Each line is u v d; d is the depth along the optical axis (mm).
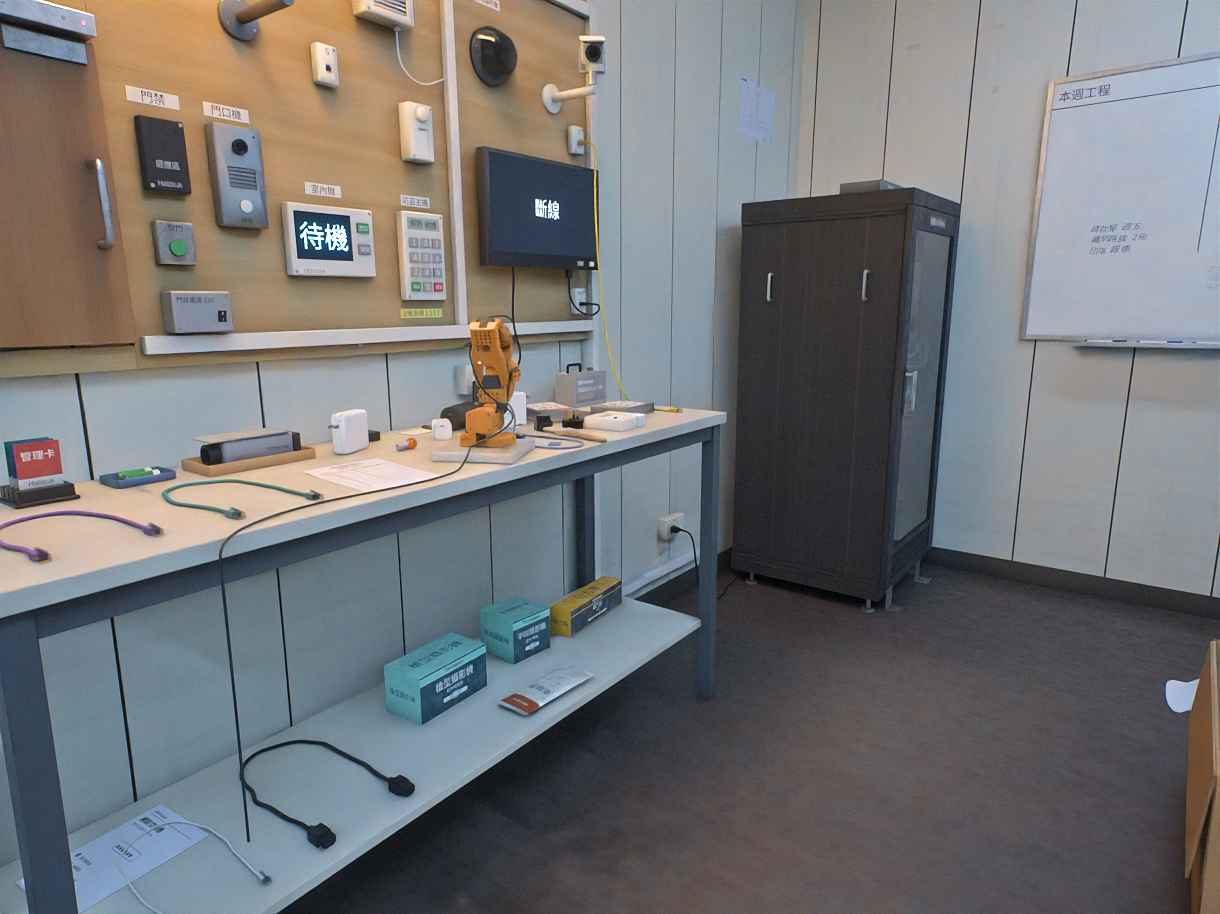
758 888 1483
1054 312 2835
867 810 1705
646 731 2012
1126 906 1450
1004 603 2844
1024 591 2959
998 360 2981
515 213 1886
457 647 1728
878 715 2087
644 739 1976
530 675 1815
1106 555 2876
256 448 1388
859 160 3171
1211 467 2650
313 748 1532
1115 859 1567
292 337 1503
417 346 1769
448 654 1695
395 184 1672
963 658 2414
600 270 2324
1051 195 2784
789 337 2749
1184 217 2577
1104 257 2721
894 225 2475
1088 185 2716
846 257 2582
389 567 1816
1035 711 2110
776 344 2783
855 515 2709
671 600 2879
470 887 1490
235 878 1196
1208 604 2713
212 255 1384
